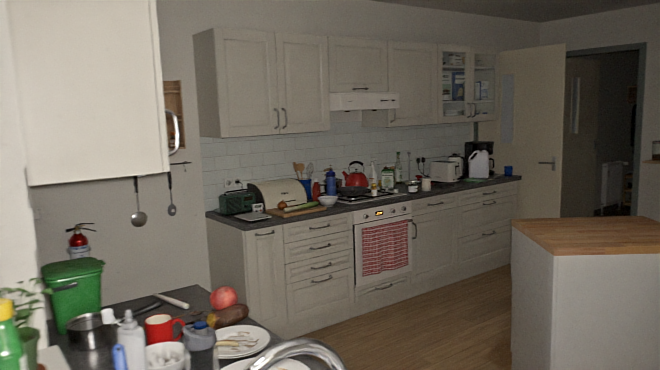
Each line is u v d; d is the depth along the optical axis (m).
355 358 3.325
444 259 4.459
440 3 4.639
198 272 3.711
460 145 5.326
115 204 3.317
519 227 2.887
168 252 3.561
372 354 3.371
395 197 4.006
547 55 4.684
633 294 2.414
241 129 3.417
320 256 3.635
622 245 2.400
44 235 3.088
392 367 3.194
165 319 1.564
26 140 1.224
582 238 2.547
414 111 4.378
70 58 1.262
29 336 1.074
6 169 1.171
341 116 4.352
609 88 7.121
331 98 3.812
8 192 1.178
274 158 3.998
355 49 3.933
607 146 7.256
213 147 3.684
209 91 3.394
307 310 3.618
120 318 1.622
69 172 1.286
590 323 2.443
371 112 4.368
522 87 4.933
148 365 1.391
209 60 3.338
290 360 1.395
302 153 4.151
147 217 3.449
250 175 3.886
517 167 5.080
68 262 1.756
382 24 4.523
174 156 3.519
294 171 4.122
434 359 3.276
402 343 3.514
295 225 3.480
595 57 6.806
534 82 4.822
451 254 4.520
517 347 2.984
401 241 3.990
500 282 4.648
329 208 3.652
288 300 3.507
